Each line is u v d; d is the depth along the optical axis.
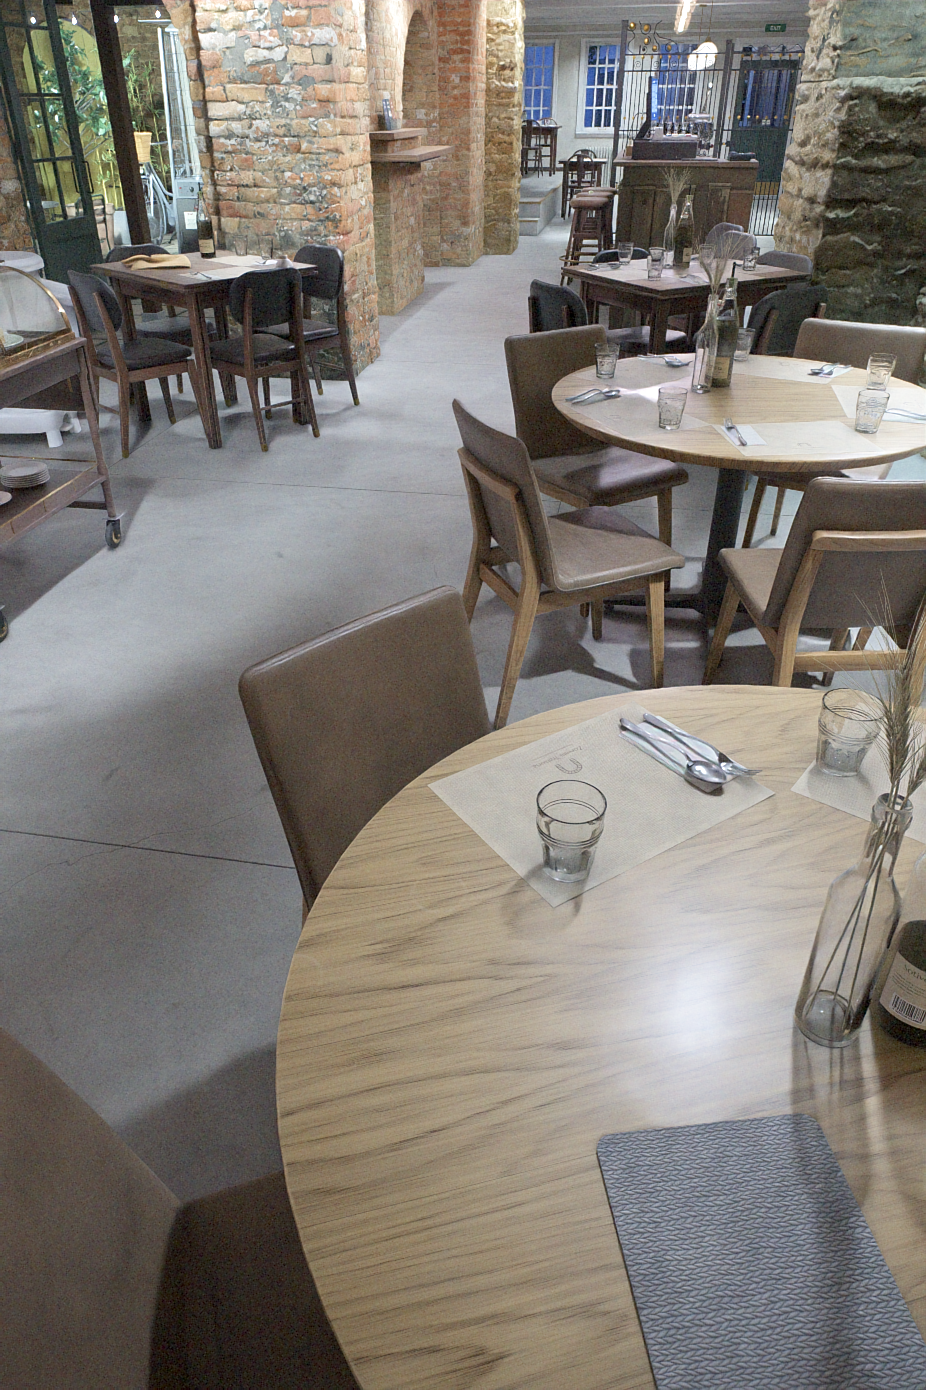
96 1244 0.863
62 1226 0.826
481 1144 0.819
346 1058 0.894
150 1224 0.971
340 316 5.215
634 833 1.164
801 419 2.651
